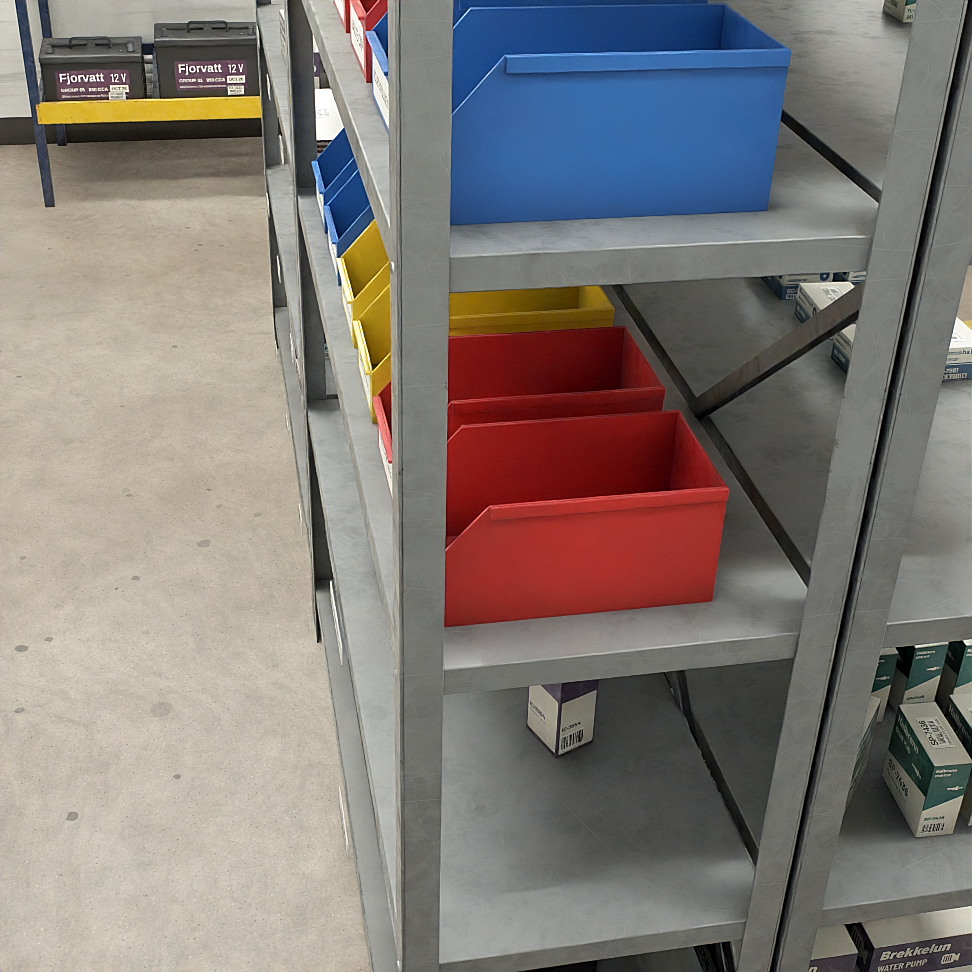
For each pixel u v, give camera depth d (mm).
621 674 1233
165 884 2106
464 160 1014
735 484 1461
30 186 4604
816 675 1276
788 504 1430
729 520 1401
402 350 1018
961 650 1690
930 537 1386
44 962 1979
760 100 1034
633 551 1235
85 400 3378
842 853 1532
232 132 5076
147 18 4813
